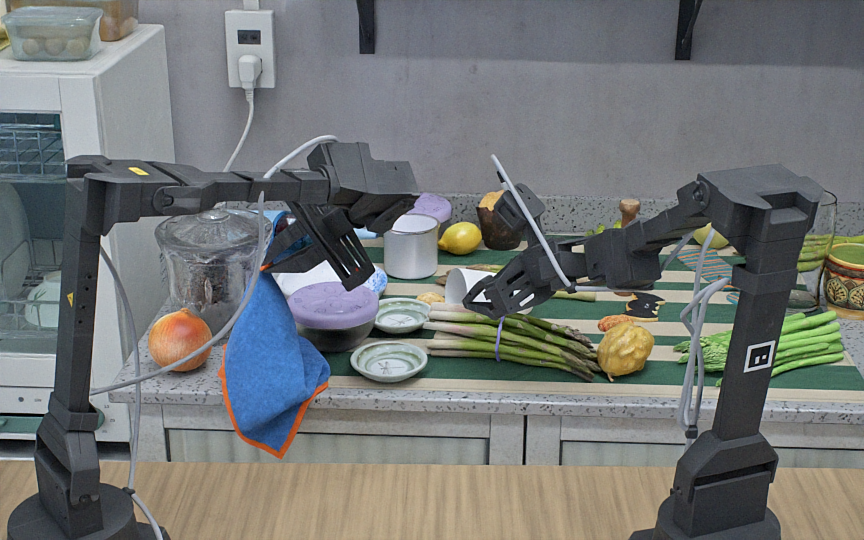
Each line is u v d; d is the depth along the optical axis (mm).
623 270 1289
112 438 1741
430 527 1340
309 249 1400
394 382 1484
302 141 1969
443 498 1394
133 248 1726
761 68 1892
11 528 1190
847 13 1854
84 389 1155
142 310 1778
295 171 1251
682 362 1536
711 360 1505
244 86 1862
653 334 1624
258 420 1439
